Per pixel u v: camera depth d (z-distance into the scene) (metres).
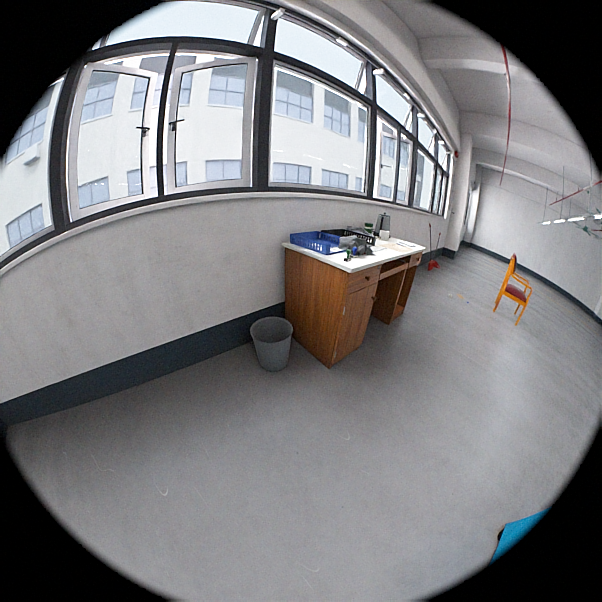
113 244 0.663
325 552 0.324
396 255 1.163
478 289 2.675
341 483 0.637
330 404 1.055
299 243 1.260
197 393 1.055
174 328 1.072
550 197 2.701
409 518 0.404
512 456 0.432
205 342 1.261
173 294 0.992
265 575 0.206
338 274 0.985
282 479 0.661
